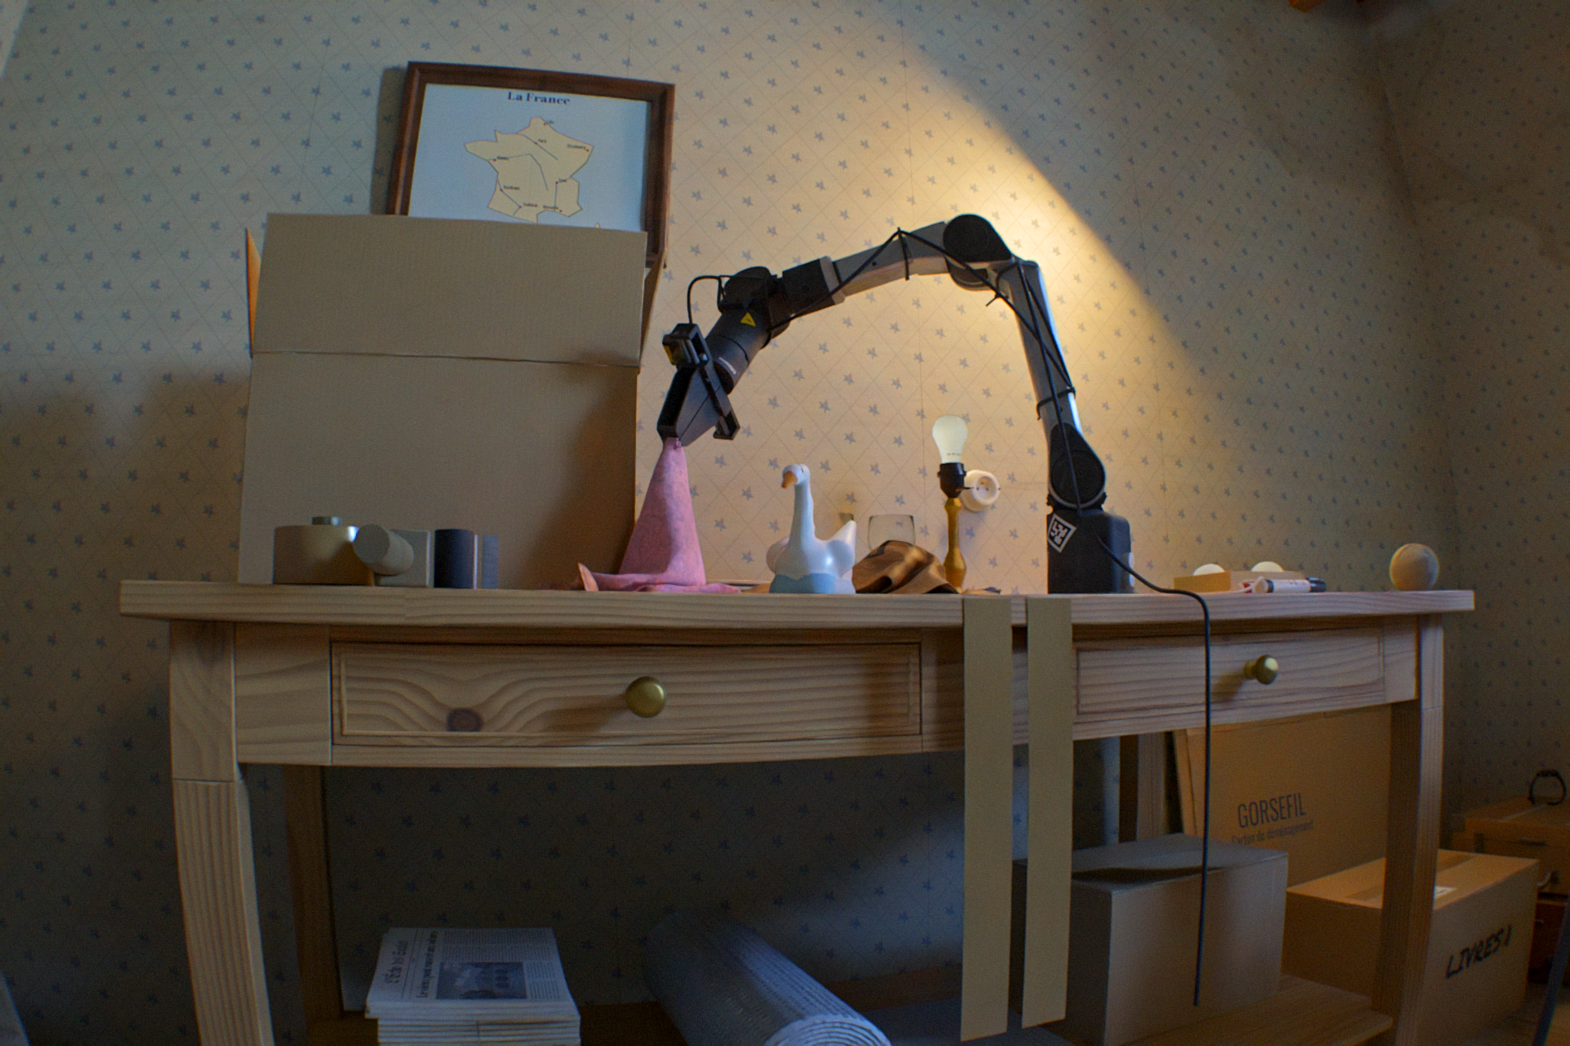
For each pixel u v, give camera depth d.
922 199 1.812
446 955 1.073
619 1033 1.295
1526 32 1.907
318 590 0.707
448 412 1.027
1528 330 2.049
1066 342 1.886
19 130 1.258
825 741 0.874
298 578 0.771
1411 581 1.182
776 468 1.663
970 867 0.863
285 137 1.432
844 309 1.734
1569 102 1.825
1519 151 2.007
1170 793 1.873
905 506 1.735
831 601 0.844
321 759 0.731
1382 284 2.276
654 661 0.831
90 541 1.279
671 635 0.838
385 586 0.781
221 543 1.355
